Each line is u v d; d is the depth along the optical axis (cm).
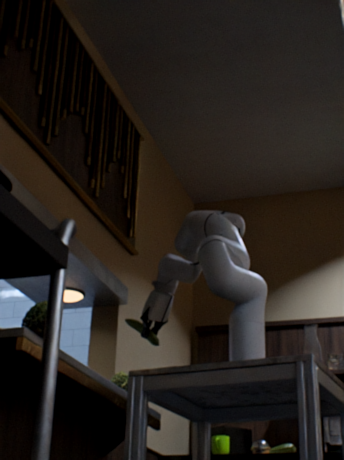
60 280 118.0
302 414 166.2
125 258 323.3
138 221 344.7
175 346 378.1
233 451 345.1
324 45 310.6
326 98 344.1
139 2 290.6
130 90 342.7
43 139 254.9
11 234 107.3
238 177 412.8
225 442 326.8
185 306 402.8
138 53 318.6
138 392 185.5
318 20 297.0
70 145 275.9
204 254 208.9
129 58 321.8
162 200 383.6
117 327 306.0
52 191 261.4
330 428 314.6
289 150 385.9
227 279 200.0
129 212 323.9
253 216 427.6
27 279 285.6
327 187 420.3
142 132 364.3
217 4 290.4
